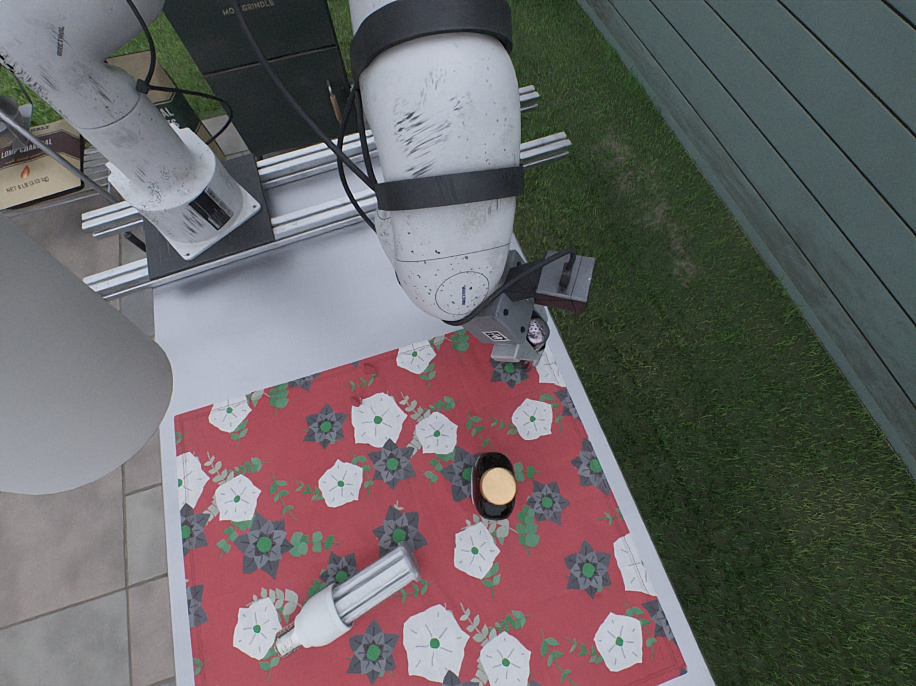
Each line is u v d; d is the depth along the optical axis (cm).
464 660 39.1
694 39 159.5
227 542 43.0
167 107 147.6
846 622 114.2
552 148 59.7
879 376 130.4
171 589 41.4
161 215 46.6
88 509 126.8
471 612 40.6
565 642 39.6
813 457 131.4
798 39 123.5
